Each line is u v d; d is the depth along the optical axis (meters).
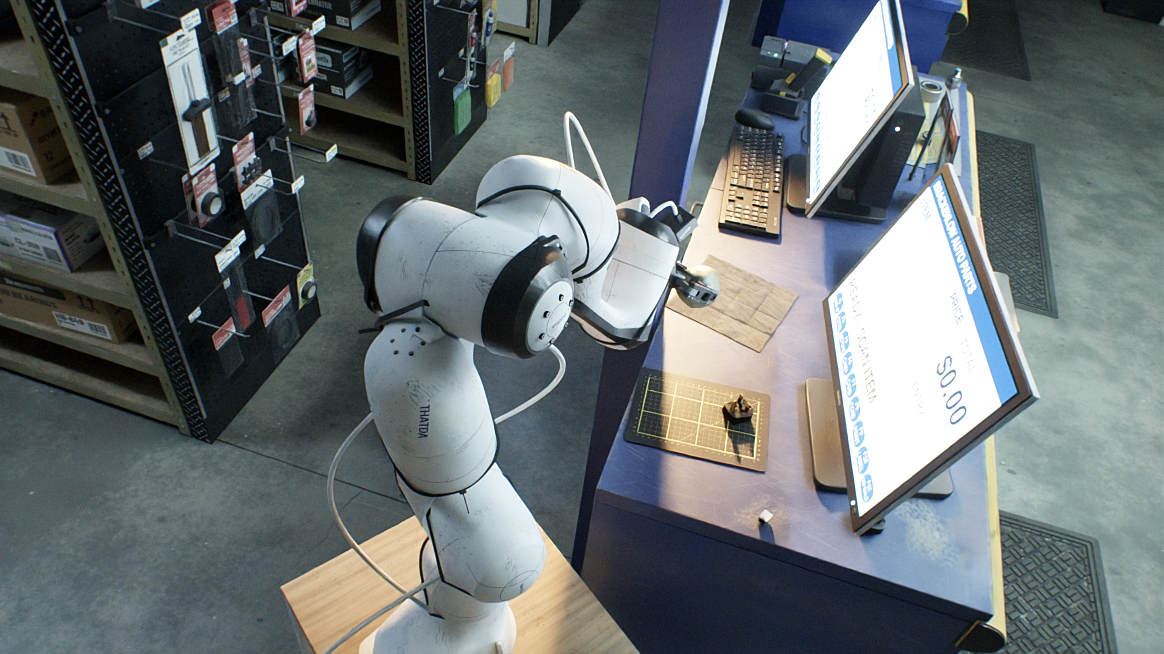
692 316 1.614
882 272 1.381
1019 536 2.545
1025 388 0.973
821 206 1.912
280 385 2.677
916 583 1.239
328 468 2.468
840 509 1.322
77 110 1.715
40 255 2.142
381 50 3.185
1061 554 2.517
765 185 1.940
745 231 1.827
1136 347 3.267
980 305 1.107
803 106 2.259
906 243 1.344
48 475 2.352
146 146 1.874
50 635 2.034
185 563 2.206
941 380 1.125
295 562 2.241
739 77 4.589
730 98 4.401
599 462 1.905
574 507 2.460
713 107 4.311
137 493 2.341
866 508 1.177
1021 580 2.436
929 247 1.276
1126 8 5.858
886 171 1.795
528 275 0.696
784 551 1.265
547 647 1.195
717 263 1.743
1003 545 2.518
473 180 3.613
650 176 1.358
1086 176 4.202
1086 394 3.043
